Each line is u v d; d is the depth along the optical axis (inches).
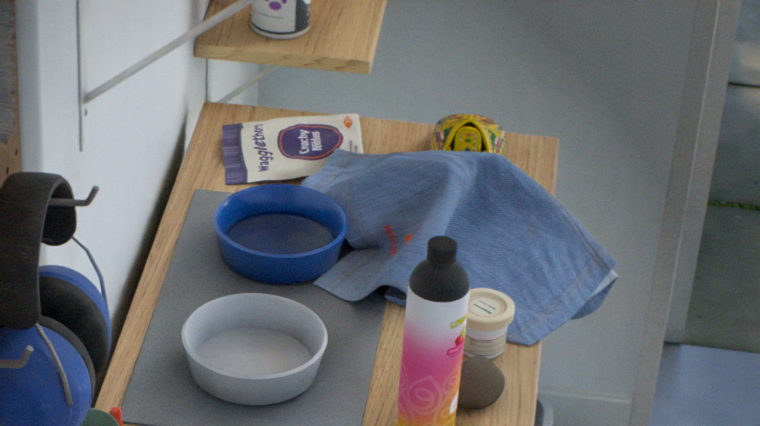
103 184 77.57
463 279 71.59
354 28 95.14
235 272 83.91
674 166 116.36
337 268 84.02
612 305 122.95
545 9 111.91
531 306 82.22
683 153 115.74
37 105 61.62
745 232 147.81
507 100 115.81
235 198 85.35
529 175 90.00
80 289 57.96
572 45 112.95
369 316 81.70
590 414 127.44
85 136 72.71
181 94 92.48
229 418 76.76
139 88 82.31
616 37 112.14
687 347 136.75
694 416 131.14
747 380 134.07
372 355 79.76
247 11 96.30
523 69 114.43
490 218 84.18
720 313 140.16
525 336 80.74
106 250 79.76
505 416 77.16
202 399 77.60
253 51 93.52
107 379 78.67
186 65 92.84
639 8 110.80
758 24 172.39
